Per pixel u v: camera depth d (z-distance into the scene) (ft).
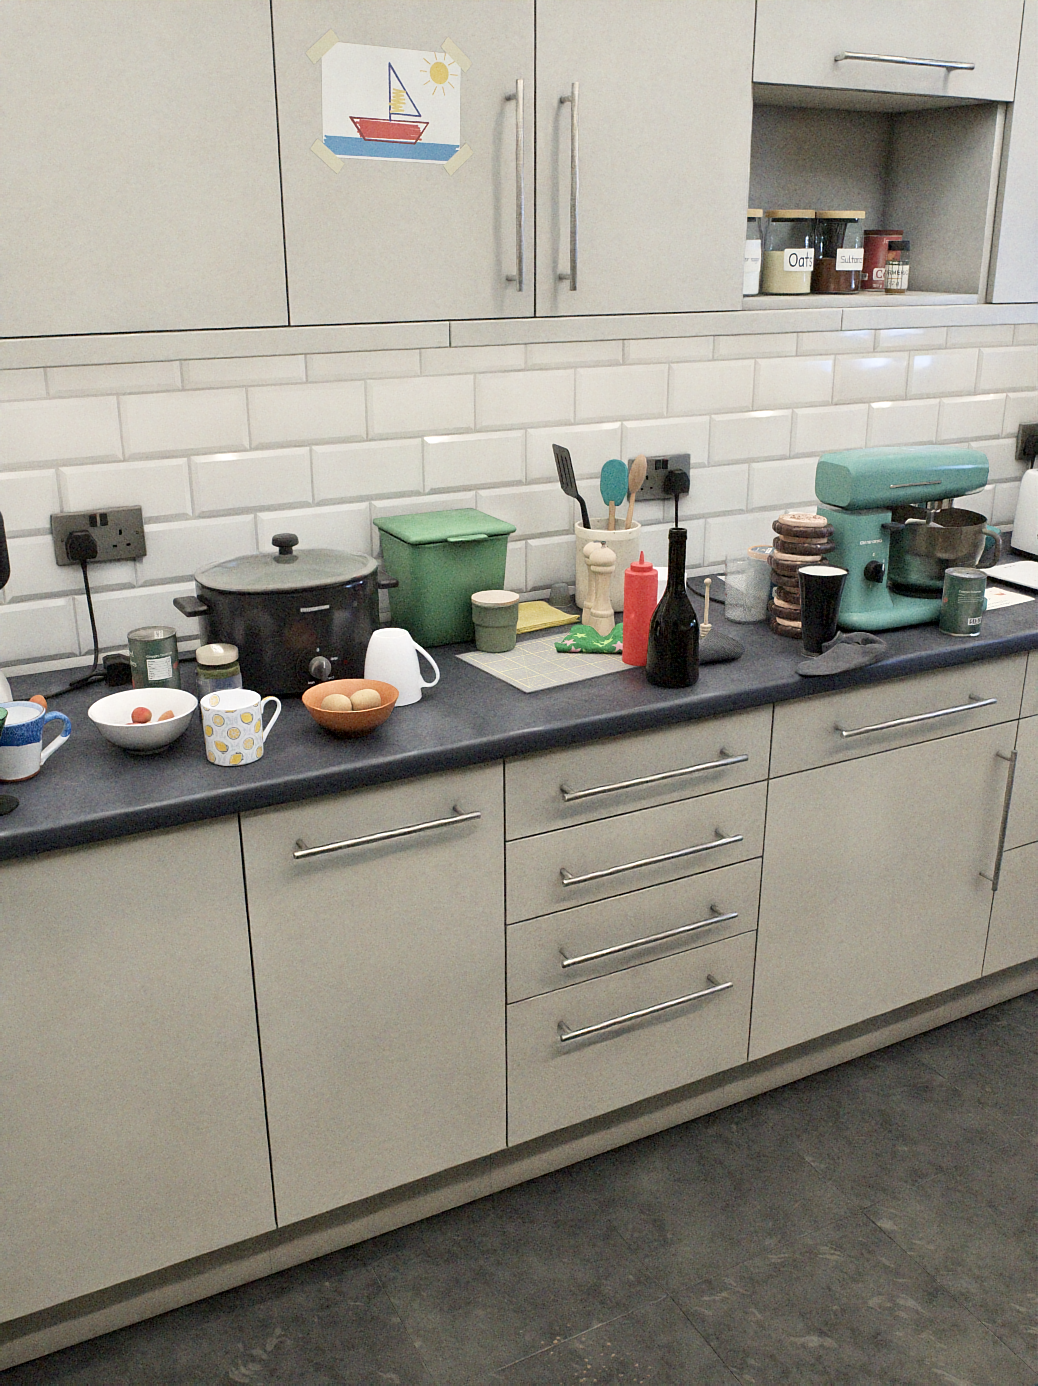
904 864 7.726
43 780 5.484
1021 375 9.616
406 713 6.247
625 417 8.095
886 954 7.911
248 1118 6.040
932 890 7.931
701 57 6.443
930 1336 6.277
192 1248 6.120
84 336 5.487
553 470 7.959
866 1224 7.010
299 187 5.714
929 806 7.669
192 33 5.311
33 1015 5.363
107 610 6.921
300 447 7.164
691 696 6.469
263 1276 6.649
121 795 5.337
